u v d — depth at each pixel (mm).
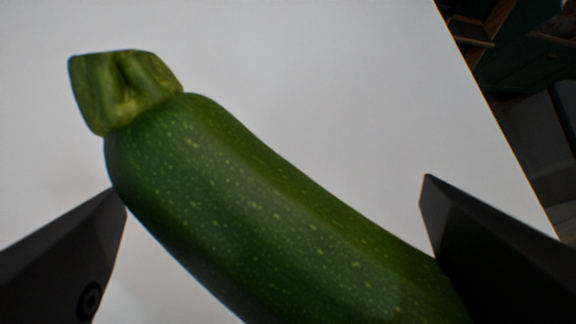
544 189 1564
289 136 298
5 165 191
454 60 513
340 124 336
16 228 182
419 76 445
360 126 349
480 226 72
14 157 195
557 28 1848
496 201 414
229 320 215
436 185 88
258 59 318
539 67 2290
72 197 200
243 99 290
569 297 54
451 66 500
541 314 60
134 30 266
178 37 284
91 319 82
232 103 283
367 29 430
